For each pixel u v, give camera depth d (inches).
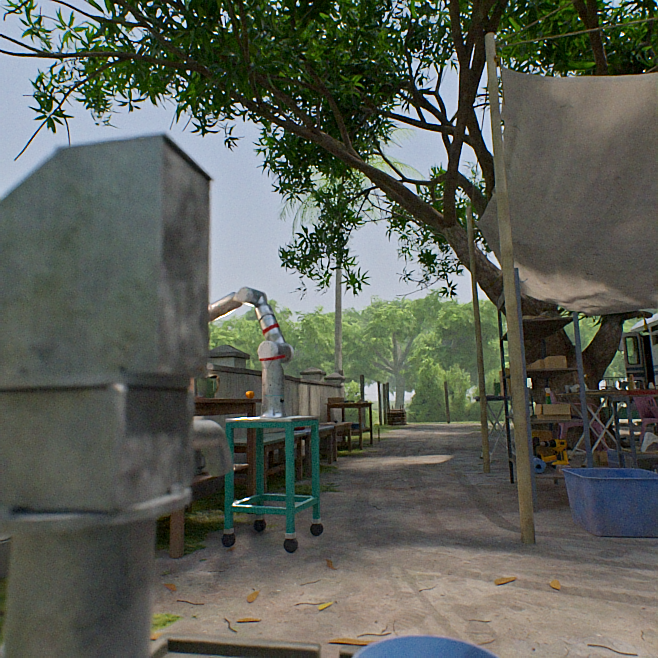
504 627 66.50
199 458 121.09
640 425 391.92
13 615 21.58
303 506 106.58
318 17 303.22
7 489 21.71
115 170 23.71
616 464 199.66
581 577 84.61
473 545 103.43
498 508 138.18
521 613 70.72
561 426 257.07
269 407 111.29
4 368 23.54
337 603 75.05
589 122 126.34
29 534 21.72
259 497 117.92
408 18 391.03
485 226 220.38
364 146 488.35
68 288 23.40
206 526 124.64
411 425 629.41
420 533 113.36
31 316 23.62
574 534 111.13
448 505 143.03
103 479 20.83
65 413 21.62
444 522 123.23
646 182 139.55
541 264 227.63
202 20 226.75
